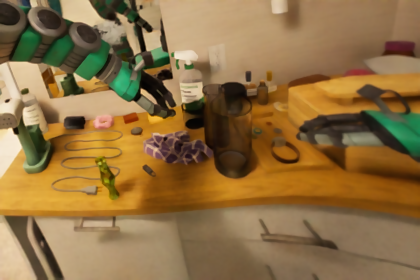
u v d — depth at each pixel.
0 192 0.634
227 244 0.523
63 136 0.889
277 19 0.775
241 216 0.490
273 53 0.812
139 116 0.909
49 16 0.370
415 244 0.444
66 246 0.611
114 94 0.944
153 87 0.496
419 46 0.696
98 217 0.550
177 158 0.627
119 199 0.536
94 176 0.638
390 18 0.727
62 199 0.571
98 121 0.910
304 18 0.760
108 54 0.420
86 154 0.749
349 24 0.745
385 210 0.412
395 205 0.406
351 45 0.765
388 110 0.354
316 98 0.528
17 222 0.687
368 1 0.718
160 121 0.830
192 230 0.524
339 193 0.424
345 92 0.468
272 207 0.470
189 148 0.607
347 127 0.400
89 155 0.741
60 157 0.760
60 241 0.607
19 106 0.676
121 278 0.623
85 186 0.604
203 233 0.522
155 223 0.531
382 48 0.757
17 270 1.134
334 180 0.445
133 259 0.589
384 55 0.705
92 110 0.980
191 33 0.834
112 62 0.420
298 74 0.822
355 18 0.738
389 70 0.677
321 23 0.756
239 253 0.526
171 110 0.456
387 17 0.727
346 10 0.734
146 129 0.812
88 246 0.597
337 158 0.467
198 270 0.566
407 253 0.453
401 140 0.327
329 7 0.738
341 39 0.763
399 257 0.458
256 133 0.614
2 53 0.330
